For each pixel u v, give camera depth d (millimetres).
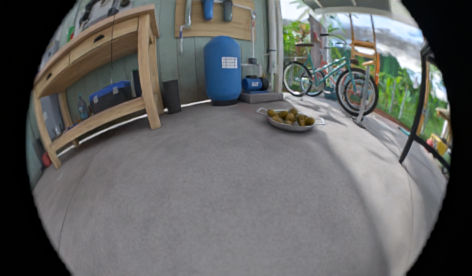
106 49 319
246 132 626
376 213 152
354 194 240
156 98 873
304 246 163
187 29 856
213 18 902
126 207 219
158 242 166
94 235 91
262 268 138
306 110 1049
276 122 629
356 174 307
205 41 1039
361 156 391
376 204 175
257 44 1337
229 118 825
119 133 714
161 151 483
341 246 132
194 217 239
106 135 706
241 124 724
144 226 190
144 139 593
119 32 281
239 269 139
